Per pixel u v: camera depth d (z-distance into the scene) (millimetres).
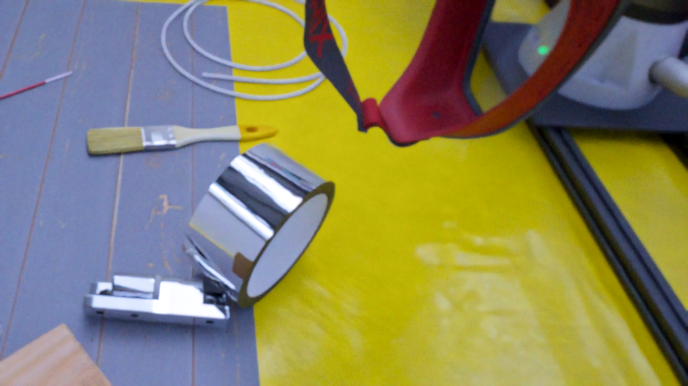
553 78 217
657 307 411
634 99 542
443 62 268
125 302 383
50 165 505
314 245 459
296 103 578
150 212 473
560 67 212
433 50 264
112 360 385
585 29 196
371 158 529
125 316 392
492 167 527
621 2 190
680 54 1481
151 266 438
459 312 423
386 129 262
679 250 471
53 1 688
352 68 623
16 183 489
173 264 440
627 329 419
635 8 502
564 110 546
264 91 589
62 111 554
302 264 446
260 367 387
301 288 431
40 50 620
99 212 471
